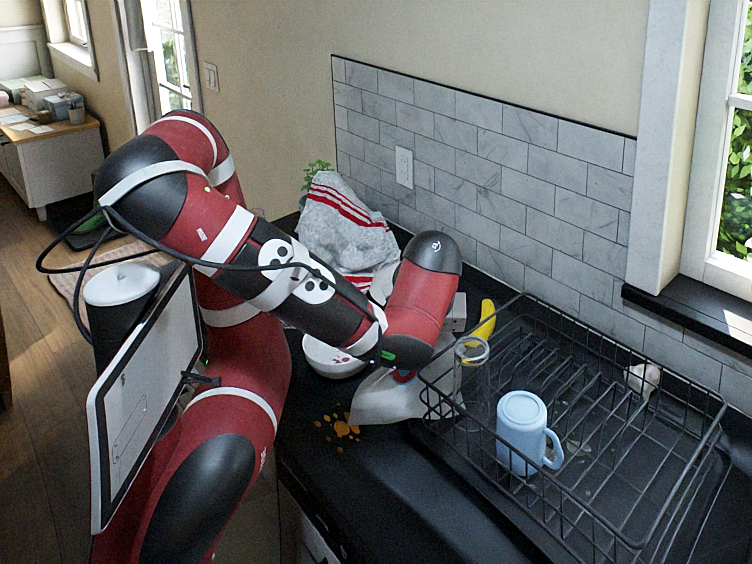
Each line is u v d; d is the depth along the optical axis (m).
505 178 1.406
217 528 0.765
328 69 1.860
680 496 0.944
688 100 1.114
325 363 1.127
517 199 1.392
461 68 1.448
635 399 1.112
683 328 1.153
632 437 1.042
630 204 1.181
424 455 1.011
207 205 0.715
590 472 0.978
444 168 1.553
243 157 2.418
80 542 1.866
